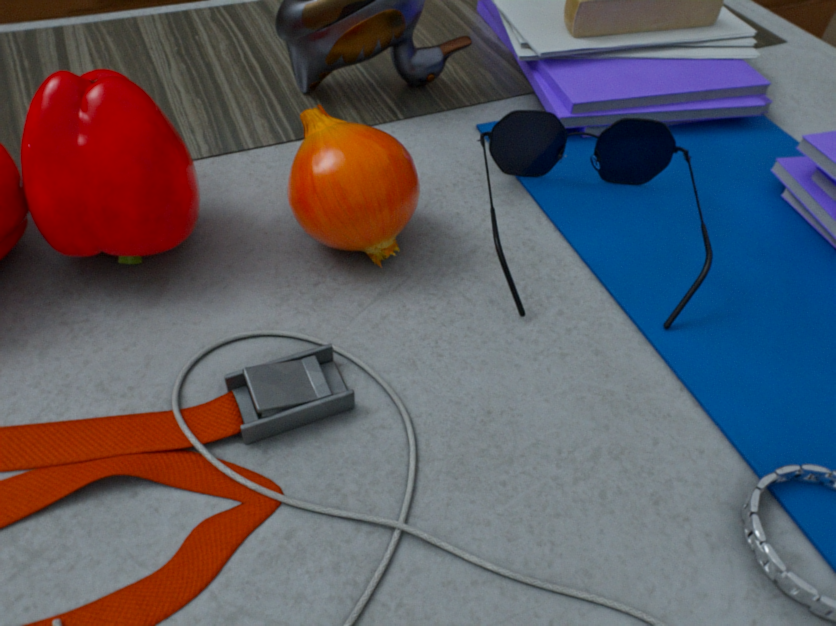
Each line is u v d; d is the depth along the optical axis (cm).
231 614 27.8
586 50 54.6
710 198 48.1
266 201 45.7
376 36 49.9
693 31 57.9
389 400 35.3
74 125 35.0
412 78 55.2
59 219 35.9
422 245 43.6
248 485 31.2
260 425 32.4
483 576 29.4
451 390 35.9
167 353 36.6
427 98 55.6
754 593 29.5
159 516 30.4
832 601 28.2
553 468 33.1
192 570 28.8
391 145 38.6
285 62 58.3
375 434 33.8
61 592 28.0
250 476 31.9
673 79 53.7
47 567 28.6
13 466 31.6
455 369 36.9
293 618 27.8
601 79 53.1
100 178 35.0
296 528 30.4
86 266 40.7
